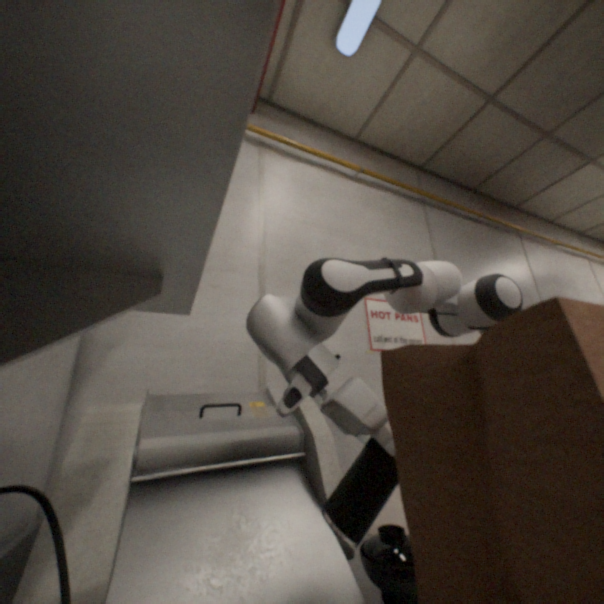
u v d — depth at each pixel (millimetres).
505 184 2492
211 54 127
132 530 517
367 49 1500
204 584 464
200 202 210
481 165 2270
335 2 1335
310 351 478
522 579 184
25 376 619
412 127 1920
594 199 2780
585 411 151
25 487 339
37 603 409
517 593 190
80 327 269
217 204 213
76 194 197
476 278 2146
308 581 496
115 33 120
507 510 191
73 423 894
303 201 1604
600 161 2353
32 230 230
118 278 296
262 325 485
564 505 157
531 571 175
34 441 709
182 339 1104
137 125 154
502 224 2476
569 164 2346
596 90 1822
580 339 154
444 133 1981
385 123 1880
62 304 269
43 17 117
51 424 798
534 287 2504
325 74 1591
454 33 1476
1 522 626
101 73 132
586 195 2724
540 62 1639
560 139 2116
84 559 442
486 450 211
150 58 127
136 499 569
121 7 114
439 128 1942
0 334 245
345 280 454
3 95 141
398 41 1477
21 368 598
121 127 155
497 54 1579
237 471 680
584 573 149
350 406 395
